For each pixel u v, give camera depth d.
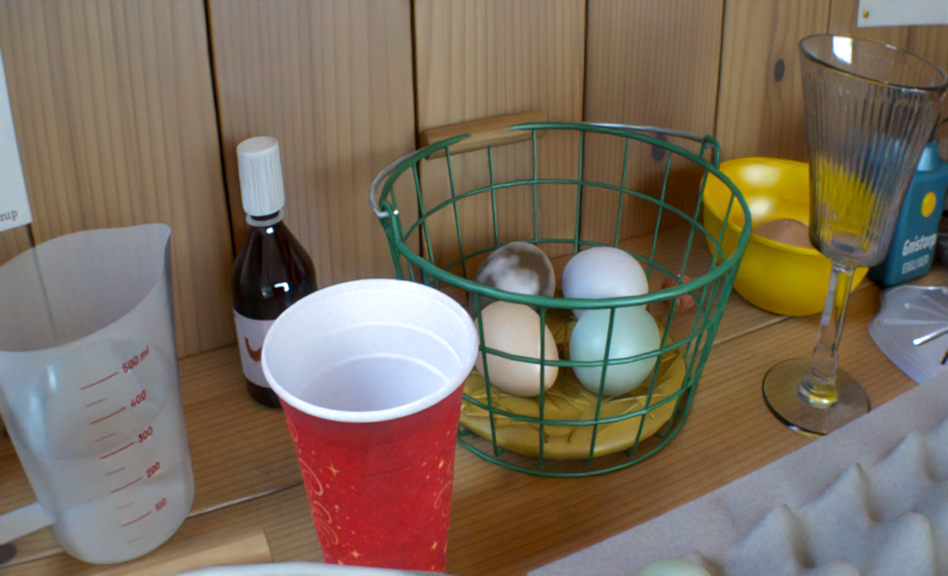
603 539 0.371
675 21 0.538
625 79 0.541
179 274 0.468
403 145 0.495
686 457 0.413
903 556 0.299
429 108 0.492
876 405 0.438
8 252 0.415
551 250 0.574
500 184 0.506
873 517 0.354
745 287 0.500
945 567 0.318
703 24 0.548
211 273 0.476
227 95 0.437
